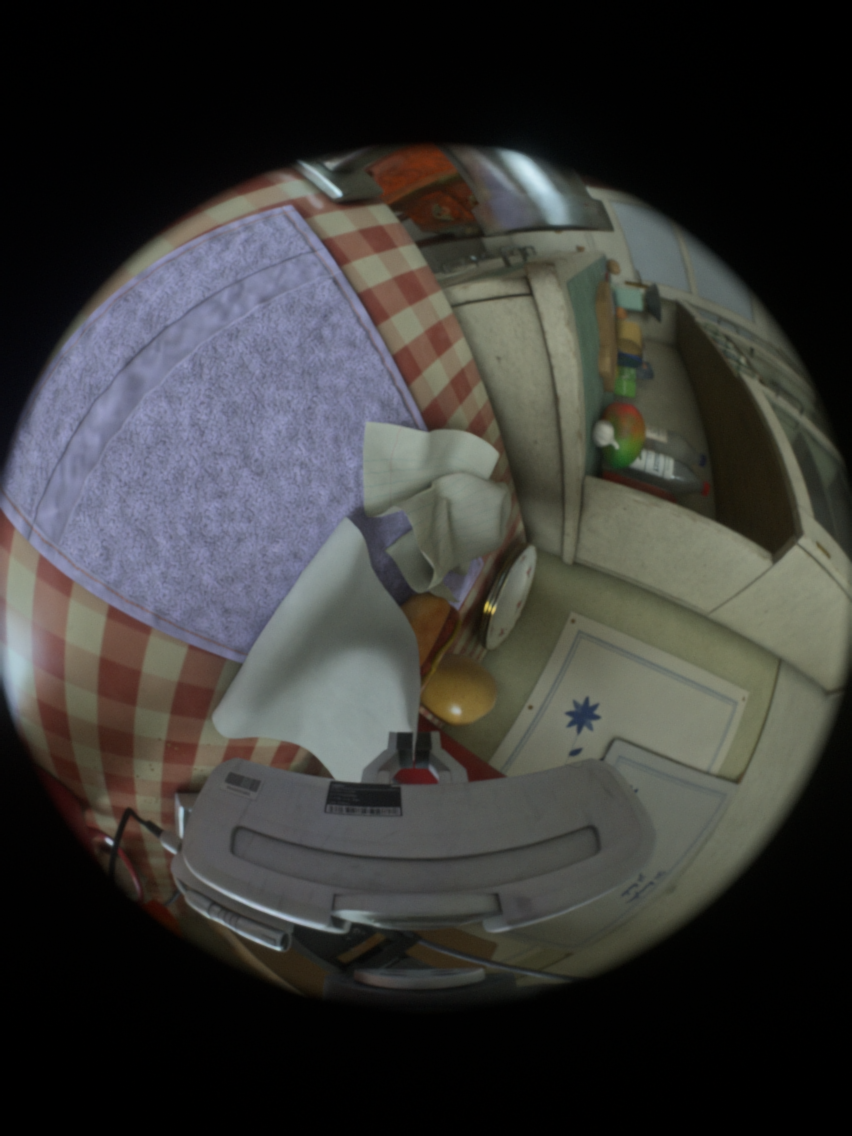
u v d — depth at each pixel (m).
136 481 0.057
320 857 0.054
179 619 0.090
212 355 0.059
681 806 0.198
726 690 0.253
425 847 0.062
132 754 0.065
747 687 0.221
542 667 0.474
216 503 0.092
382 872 0.051
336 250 0.062
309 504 0.131
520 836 0.063
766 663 0.202
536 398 0.234
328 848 0.057
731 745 0.194
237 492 0.098
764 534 0.156
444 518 0.188
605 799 0.069
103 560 0.052
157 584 0.078
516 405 0.259
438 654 0.204
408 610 0.201
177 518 0.079
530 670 0.482
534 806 0.077
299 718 0.177
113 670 0.062
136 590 0.069
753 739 0.157
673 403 0.488
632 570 0.404
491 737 0.458
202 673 0.109
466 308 0.164
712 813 0.135
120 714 0.063
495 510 0.191
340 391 0.116
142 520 0.065
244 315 0.058
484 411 0.228
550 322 0.134
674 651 0.355
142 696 0.077
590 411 0.245
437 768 0.120
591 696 0.405
